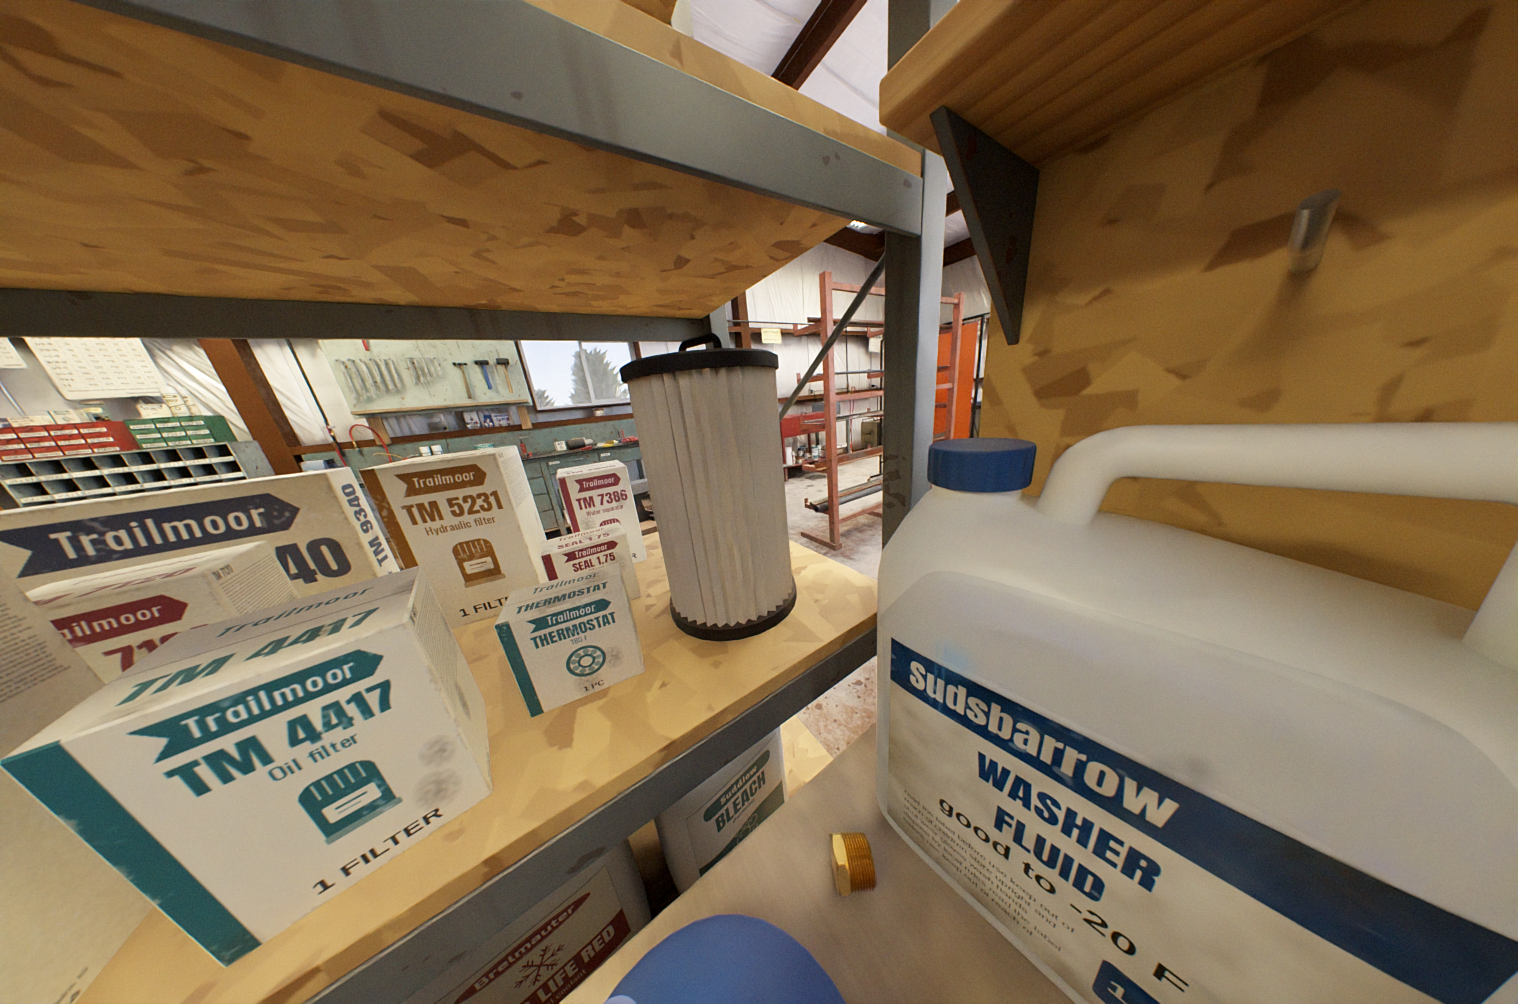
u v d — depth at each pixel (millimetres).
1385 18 135
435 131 178
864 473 4976
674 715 255
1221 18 136
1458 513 146
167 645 172
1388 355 150
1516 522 137
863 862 205
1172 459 119
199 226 232
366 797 174
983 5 130
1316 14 138
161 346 2411
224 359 2451
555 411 3840
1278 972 104
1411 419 149
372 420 2890
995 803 162
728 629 326
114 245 243
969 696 157
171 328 327
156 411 2263
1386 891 85
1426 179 136
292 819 158
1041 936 163
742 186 187
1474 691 81
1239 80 162
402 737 180
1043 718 135
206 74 141
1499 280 130
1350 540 168
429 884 174
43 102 145
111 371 2225
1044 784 142
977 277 6021
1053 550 134
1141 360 210
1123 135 194
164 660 159
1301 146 154
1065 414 246
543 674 261
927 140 188
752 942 177
